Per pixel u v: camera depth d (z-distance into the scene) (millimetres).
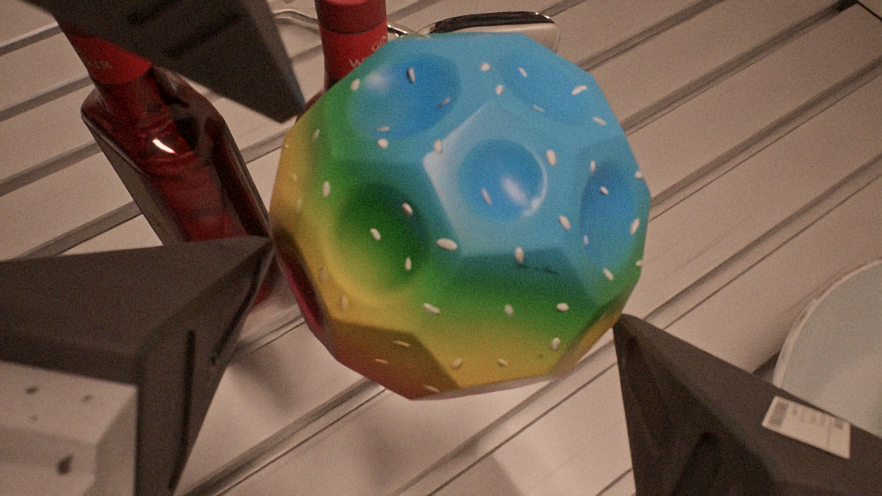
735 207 360
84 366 65
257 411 297
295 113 71
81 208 345
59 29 412
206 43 60
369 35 185
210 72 63
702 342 321
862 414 300
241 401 299
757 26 430
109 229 353
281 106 69
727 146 381
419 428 296
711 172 386
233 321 106
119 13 55
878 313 311
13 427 58
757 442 76
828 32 429
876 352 315
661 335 117
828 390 305
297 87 71
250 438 291
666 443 96
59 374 65
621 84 401
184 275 90
